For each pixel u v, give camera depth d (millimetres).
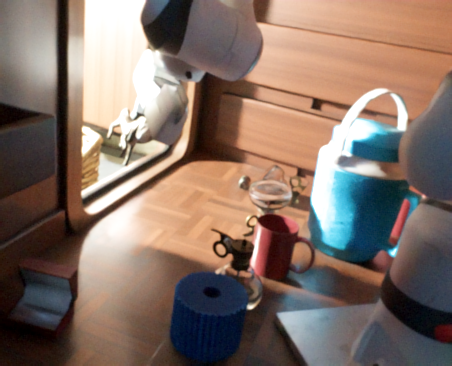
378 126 905
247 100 1332
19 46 651
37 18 671
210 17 597
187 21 580
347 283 864
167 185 1178
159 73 797
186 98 725
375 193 853
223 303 625
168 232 951
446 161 433
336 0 1151
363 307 771
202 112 1456
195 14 581
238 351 657
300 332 689
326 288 839
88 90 1472
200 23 590
